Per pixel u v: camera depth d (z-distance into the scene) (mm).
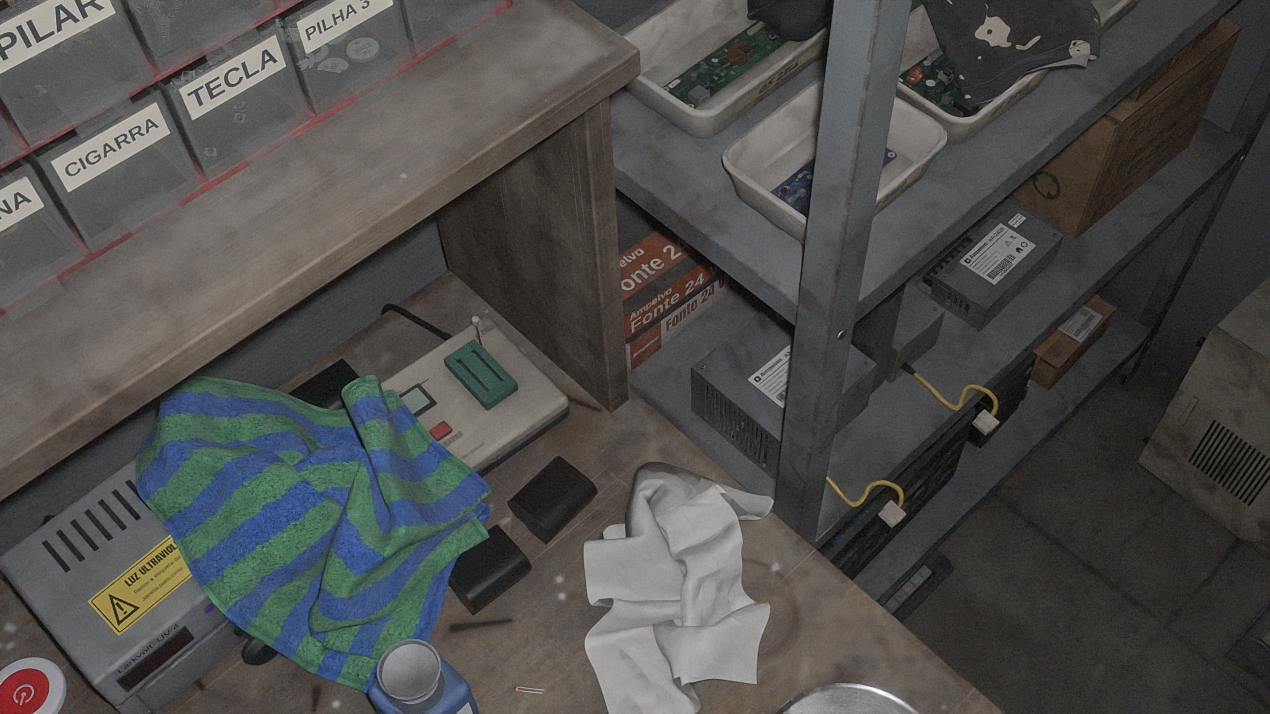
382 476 944
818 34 1156
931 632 1887
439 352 1109
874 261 1060
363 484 955
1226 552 1949
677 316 1512
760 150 1109
